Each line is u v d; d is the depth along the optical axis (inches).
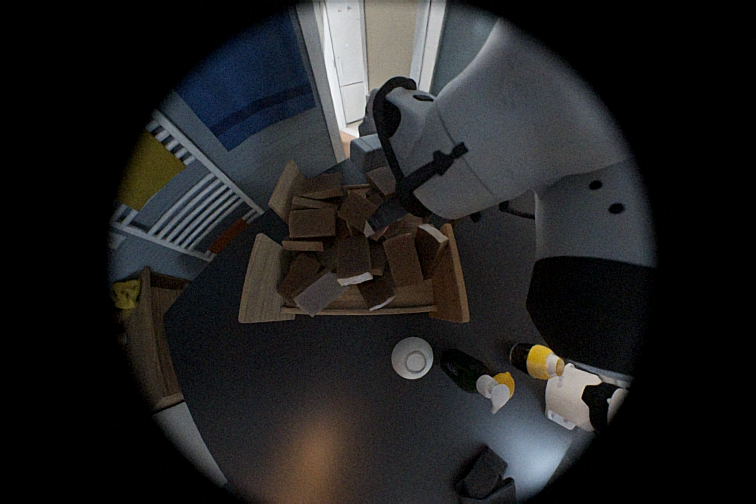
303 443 8.34
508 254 14.58
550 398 8.60
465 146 2.06
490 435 8.41
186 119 9.63
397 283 10.75
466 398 9.88
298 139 24.62
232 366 10.29
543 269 2.49
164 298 15.87
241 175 21.42
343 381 10.57
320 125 25.31
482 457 7.50
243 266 13.94
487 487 5.60
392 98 2.66
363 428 9.14
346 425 9.19
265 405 9.33
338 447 8.41
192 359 9.99
